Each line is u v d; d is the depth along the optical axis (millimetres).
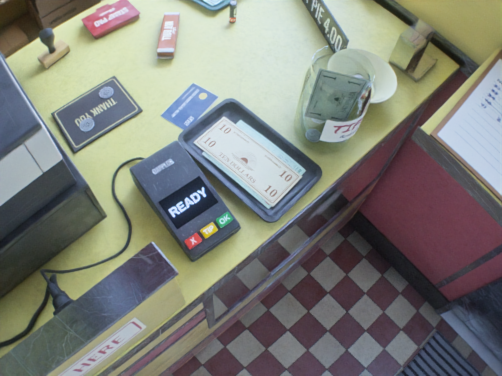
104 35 745
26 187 414
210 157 628
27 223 451
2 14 1823
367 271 1512
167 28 733
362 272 1510
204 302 673
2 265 455
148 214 587
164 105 675
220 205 565
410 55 703
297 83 712
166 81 699
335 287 1479
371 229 1488
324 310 1438
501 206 507
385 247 1482
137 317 420
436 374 1323
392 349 1377
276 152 636
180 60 723
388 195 1294
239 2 807
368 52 704
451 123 566
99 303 373
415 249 1344
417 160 1089
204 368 1323
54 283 471
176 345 834
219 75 710
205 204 560
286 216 598
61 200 468
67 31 752
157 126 655
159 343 680
